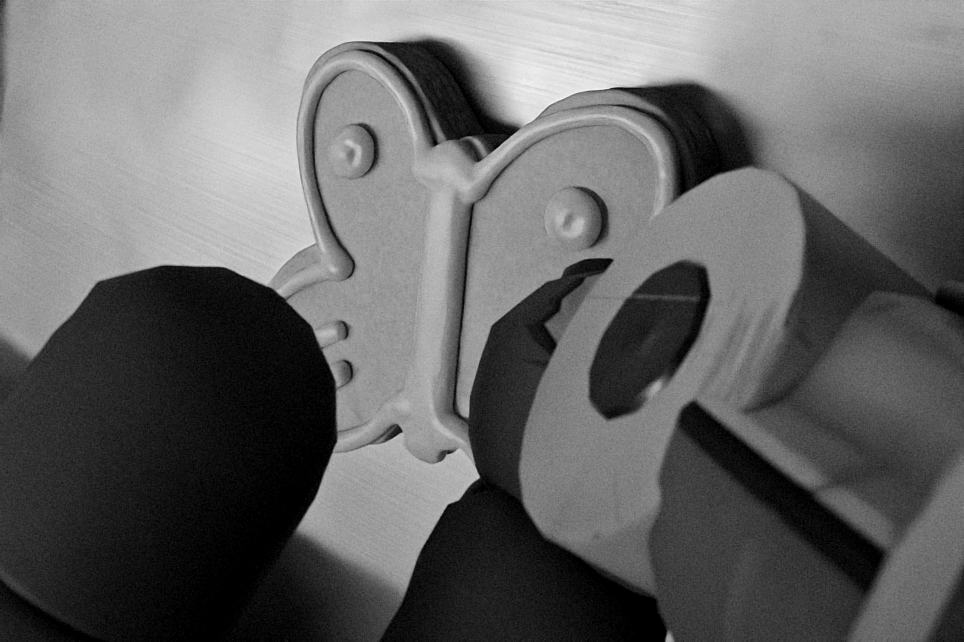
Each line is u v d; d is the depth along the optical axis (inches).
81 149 7.02
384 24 5.82
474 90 5.53
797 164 4.75
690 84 5.00
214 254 6.34
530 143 4.84
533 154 4.88
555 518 2.03
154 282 2.30
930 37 4.52
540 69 5.36
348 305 5.33
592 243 4.66
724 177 2.54
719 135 4.92
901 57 4.57
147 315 2.17
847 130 4.66
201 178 6.43
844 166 4.65
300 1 6.11
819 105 4.72
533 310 3.08
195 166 6.46
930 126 4.50
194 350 2.14
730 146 4.89
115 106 6.86
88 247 6.95
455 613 2.39
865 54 4.64
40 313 7.21
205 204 6.40
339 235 5.38
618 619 2.47
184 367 2.11
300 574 5.93
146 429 2.01
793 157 4.76
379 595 5.65
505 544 2.52
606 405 2.16
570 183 4.79
